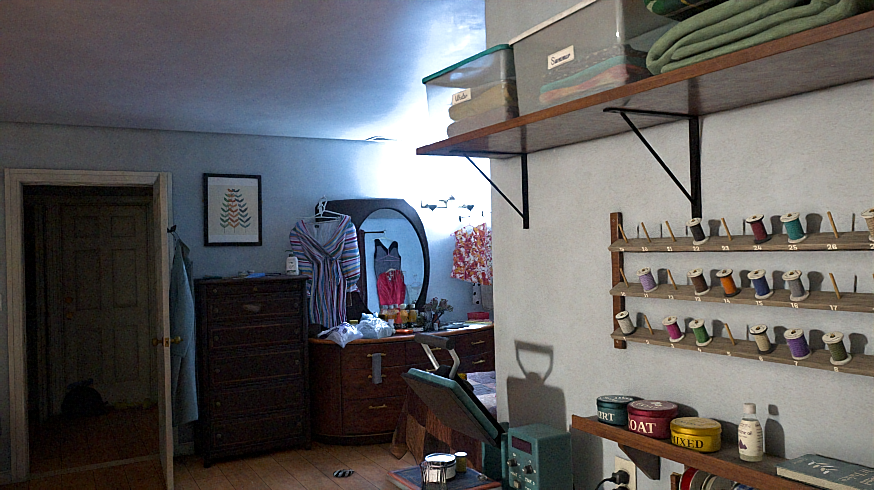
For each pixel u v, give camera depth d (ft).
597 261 5.835
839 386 4.051
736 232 4.640
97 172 16.225
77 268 22.306
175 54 10.580
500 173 7.072
